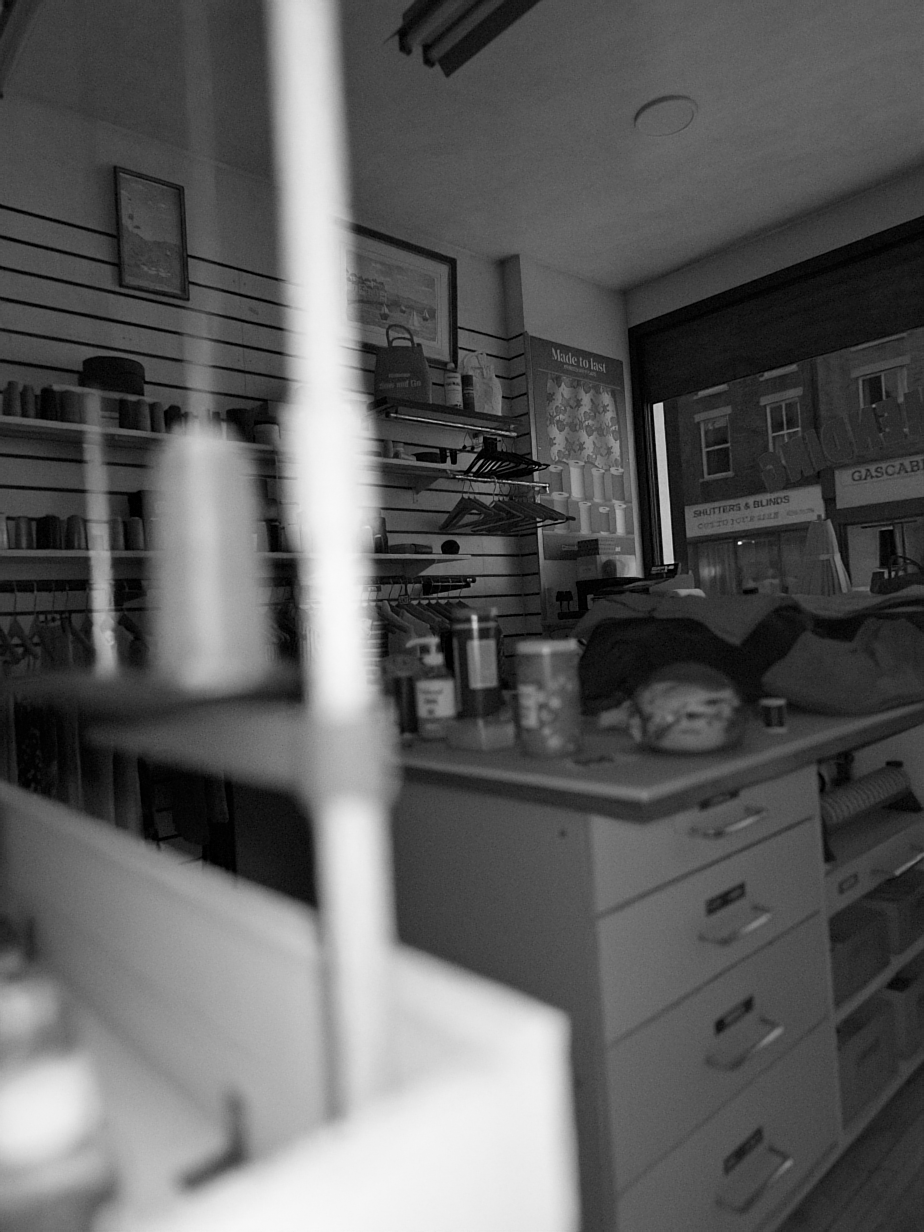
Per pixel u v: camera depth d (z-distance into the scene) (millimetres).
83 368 2613
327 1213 206
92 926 572
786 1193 1249
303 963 354
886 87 2876
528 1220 253
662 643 1616
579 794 953
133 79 2592
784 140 3167
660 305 4427
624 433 4512
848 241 3677
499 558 3971
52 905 646
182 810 2594
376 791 266
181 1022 458
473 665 1393
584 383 4298
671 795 918
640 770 974
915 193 3465
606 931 997
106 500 2732
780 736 1155
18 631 2238
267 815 1559
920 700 1398
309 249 271
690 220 3775
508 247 3933
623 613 1794
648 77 2741
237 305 3100
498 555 3989
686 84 2790
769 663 1474
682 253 4122
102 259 2769
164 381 2890
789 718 1325
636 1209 1005
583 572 4095
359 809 268
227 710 327
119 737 419
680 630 1652
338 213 278
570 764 1041
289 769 290
